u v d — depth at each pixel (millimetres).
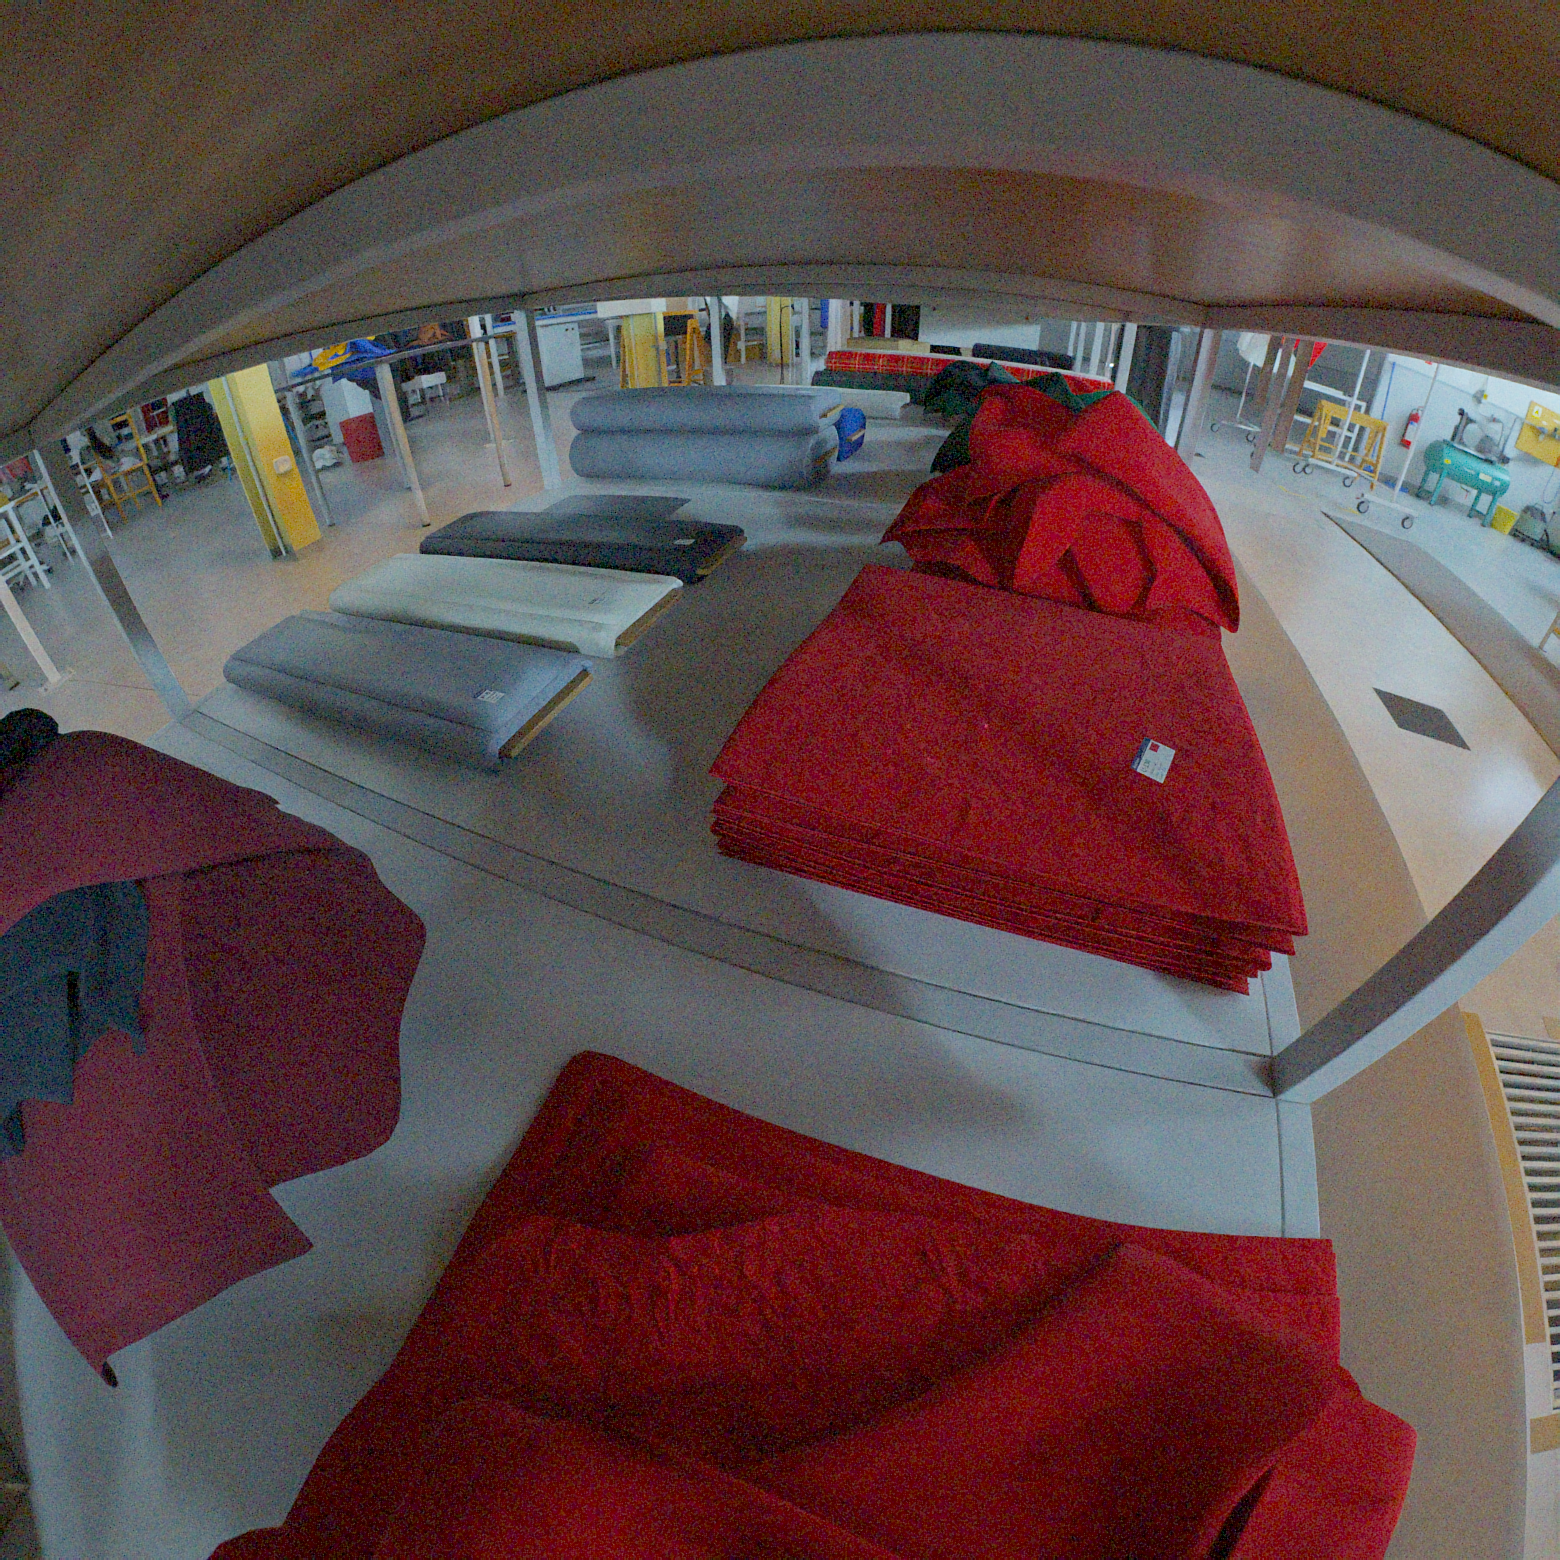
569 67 129
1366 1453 140
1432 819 1001
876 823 497
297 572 2152
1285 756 1164
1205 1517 114
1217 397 9313
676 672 864
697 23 110
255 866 383
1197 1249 306
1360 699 1362
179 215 138
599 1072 433
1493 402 3518
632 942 530
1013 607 794
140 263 167
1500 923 217
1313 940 807
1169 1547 111
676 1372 227
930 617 762
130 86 51
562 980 498
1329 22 55
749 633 946
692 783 688
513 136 162
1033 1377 204
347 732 772
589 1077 429
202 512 3679
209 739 774
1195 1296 244
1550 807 193
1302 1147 352
